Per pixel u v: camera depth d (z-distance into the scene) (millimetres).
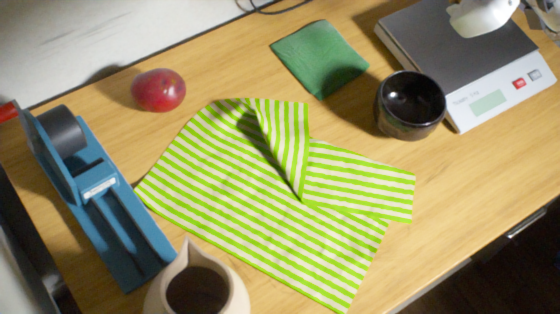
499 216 1086
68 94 1107
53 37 1006
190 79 1150
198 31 1213
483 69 1184
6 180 1228
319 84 1169
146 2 1067
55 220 996
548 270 1988
